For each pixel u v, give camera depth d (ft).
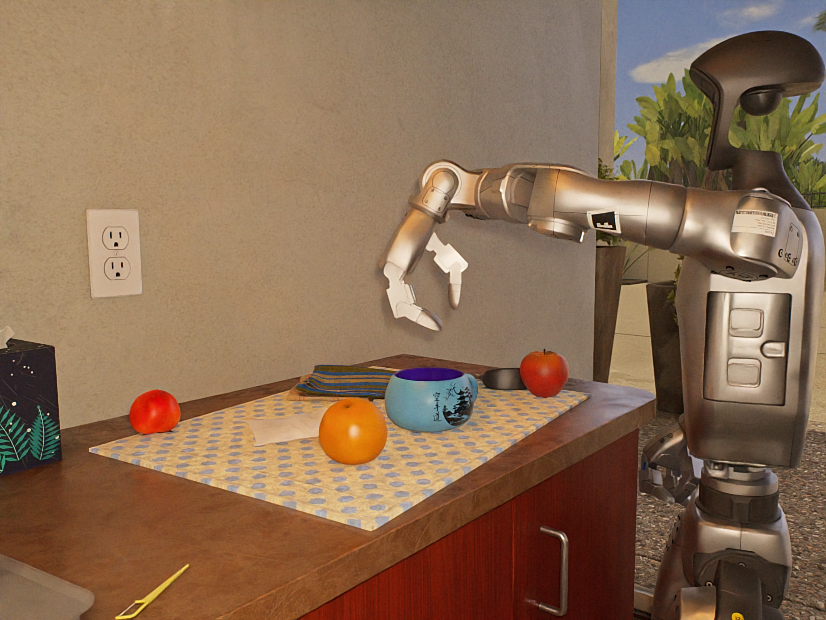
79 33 2.873
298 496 2.147
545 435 2.793
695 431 2.668
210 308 3.435
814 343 2.442
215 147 3.394
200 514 2.054
